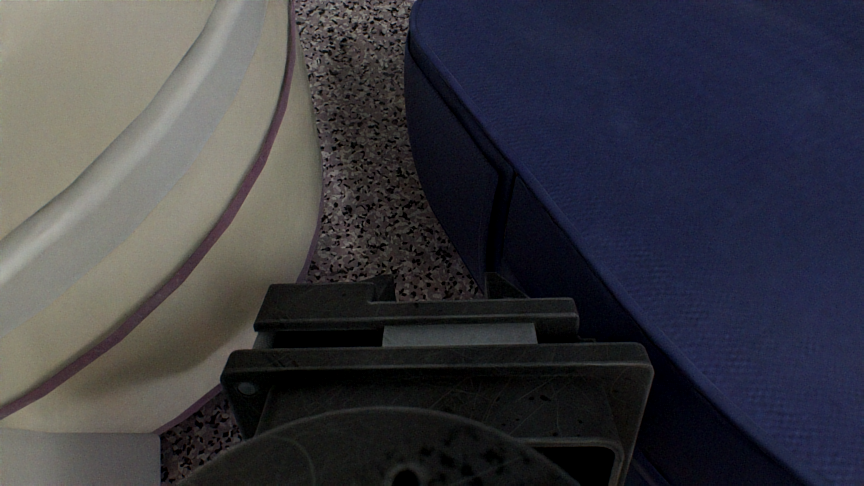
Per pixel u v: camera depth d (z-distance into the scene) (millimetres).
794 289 142
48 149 96
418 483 58
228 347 221
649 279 151
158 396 200
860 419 126
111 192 114
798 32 201
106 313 140
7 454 147
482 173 206
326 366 133
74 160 102
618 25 218
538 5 243
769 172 164
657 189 168
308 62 380
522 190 185
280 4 177
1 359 124
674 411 147
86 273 125
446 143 230
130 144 115
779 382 133
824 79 183
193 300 171
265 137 173
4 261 104
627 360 129
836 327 136
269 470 59
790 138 170
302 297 154
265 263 208
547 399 126
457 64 218
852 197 154
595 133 186
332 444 61
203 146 140
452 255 331
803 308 140
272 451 61
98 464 188
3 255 104
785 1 219
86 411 169
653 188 168
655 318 145
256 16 146
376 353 135
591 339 169
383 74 380
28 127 90
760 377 134
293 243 234
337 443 61
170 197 136
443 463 57
